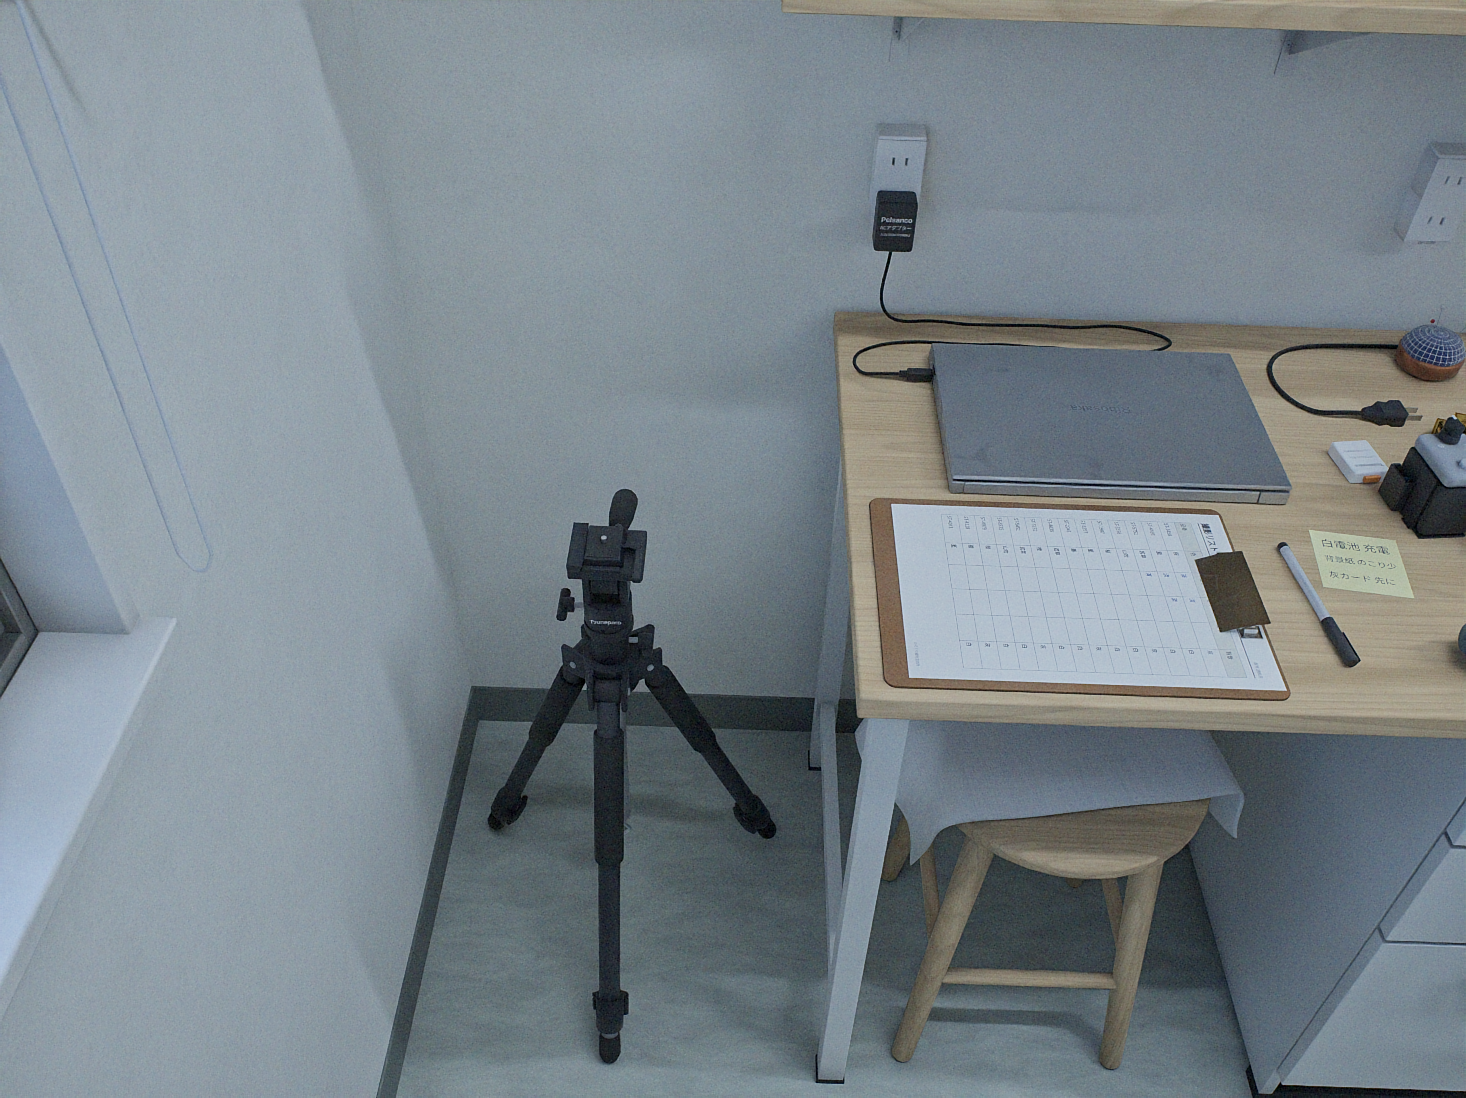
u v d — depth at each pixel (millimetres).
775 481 1579
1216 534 1130
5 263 649
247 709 997
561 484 1591
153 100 804
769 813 1723
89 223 731
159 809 848
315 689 1159
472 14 1199
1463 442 1121
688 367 1466
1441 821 1134
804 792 1824
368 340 1286
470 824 1770
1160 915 1691
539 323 1430
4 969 611
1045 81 1229
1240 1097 1513
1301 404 1276
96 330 657
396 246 1368
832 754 1686
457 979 1599
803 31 1202
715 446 1544
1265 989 1487
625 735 1448
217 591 931
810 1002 1588
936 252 1358
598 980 1603
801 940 1651
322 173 1129
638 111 1259
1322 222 1323
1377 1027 1344
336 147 1165
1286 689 997
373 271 1295
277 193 1023
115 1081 799
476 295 1408
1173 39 1199
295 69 1054
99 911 771
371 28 1210
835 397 1490
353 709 1278
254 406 990
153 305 814
